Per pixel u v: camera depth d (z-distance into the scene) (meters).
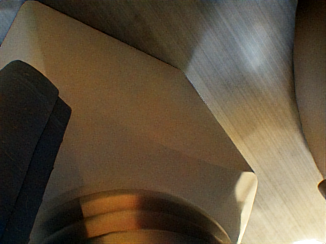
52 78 0.120
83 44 0.152
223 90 0.190
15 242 0.071
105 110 0.120
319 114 0.177
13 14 0.169
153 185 0.112
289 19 0.186
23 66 0.101
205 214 0.109
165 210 0.104
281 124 0.198
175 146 0.122
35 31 0.144
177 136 0.128
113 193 0.104
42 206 0.110
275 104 0.195
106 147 0.114
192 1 0.178
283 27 0.186
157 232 0.095
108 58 0.153
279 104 0.195
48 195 0.110
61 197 0.109
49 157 0.089
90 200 0.103
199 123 0.145
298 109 0.197
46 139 0.092
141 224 0.099
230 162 0.131
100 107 0.120
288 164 0.204
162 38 0.180
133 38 0.179
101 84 0.132
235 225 0.126
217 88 0.189
